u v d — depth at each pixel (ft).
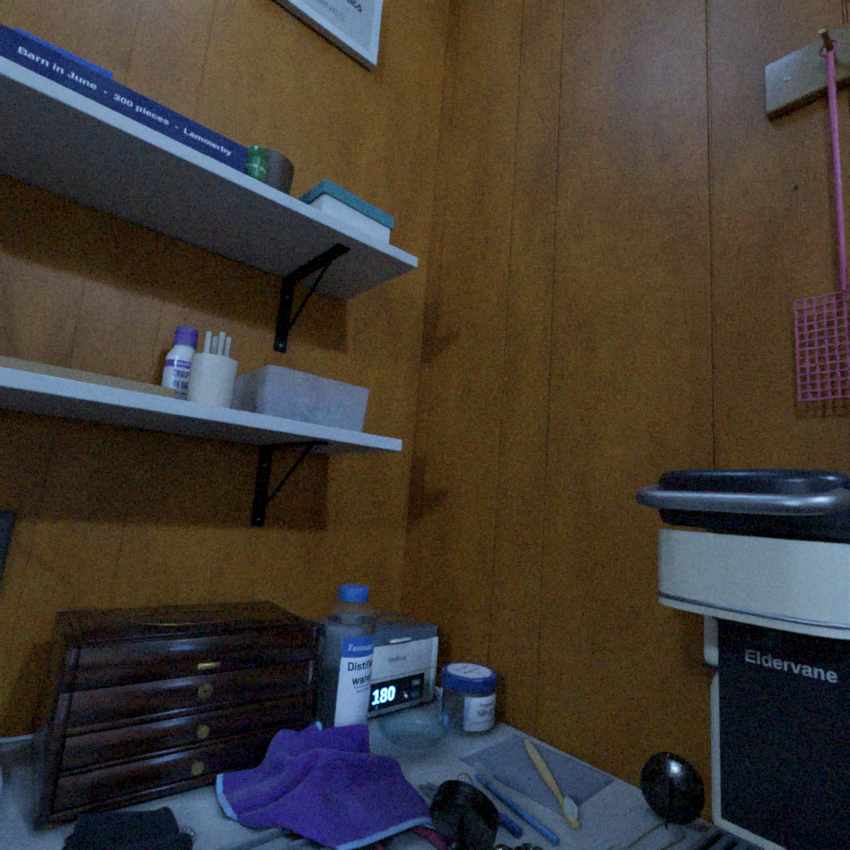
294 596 2.881
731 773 1.192
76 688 1.552
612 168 2.669
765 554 0.941
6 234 2.164
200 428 2.241
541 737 2.427
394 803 1.673
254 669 1.888
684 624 2.038
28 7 2.277
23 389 1.593
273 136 3.016
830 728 1.075
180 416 1.911
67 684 1.539
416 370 3.605
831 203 1.900
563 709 2.367
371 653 2.162
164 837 1.351
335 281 2.962
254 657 1.891
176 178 2.093
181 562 2.512
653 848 1.638
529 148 3.163
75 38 2.387
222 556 2.641
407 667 2.592
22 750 1.925
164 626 1.853
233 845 1.441
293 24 3.165
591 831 1.702
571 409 2.610
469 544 2.984
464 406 3.214
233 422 2.011
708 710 1.924
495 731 2.419
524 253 3.044
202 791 1.755
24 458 2.146
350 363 3.248
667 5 2.583
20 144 1.955
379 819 1.581
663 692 2.054
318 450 2.839
